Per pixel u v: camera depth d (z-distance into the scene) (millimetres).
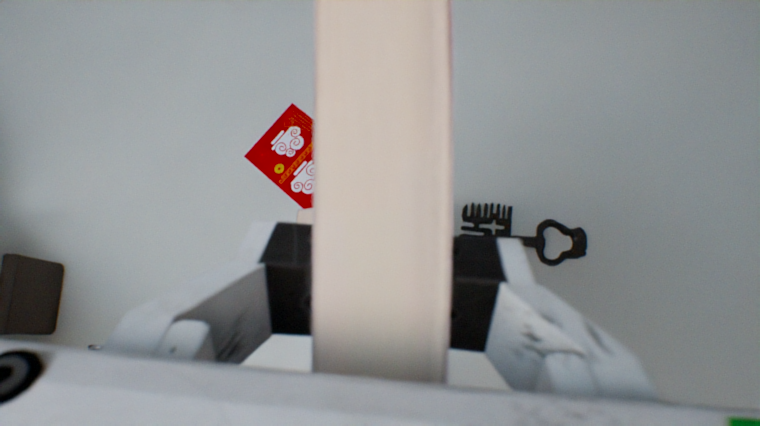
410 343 85
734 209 521
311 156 643
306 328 96
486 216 567
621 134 568
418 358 85
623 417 52
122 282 657
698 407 54
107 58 768
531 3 636
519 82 611
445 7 85
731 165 534
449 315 85
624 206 547
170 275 644
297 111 666
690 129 553
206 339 71
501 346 89
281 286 91
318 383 55
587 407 54
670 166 547
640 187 548
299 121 661
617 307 521
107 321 646
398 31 85
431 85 85
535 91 604
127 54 761
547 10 629
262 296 91
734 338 490
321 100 85
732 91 554
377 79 85
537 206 567
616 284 528
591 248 543
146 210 678
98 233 685
